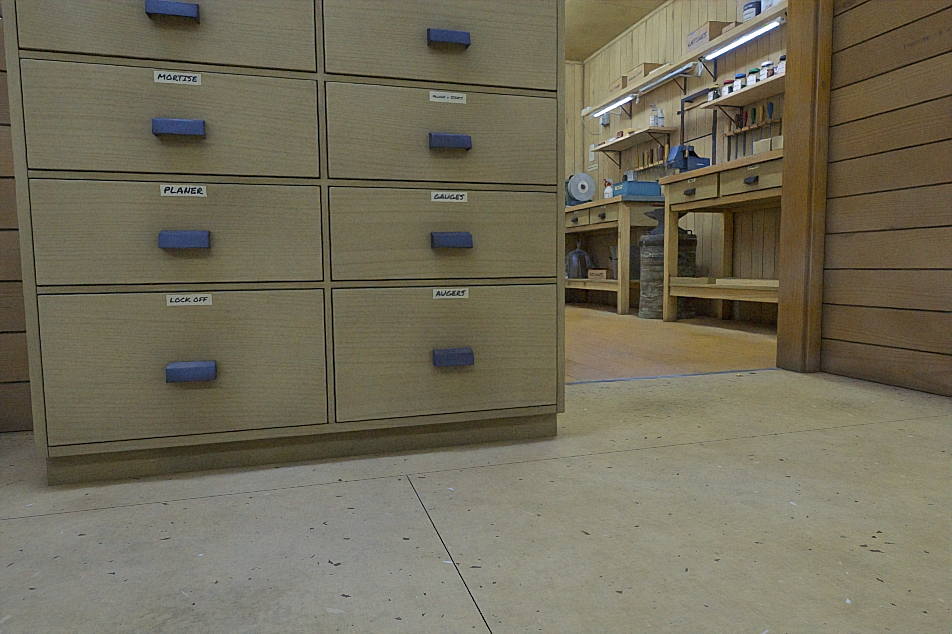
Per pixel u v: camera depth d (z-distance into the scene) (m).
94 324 0.980
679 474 1.040
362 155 1.081
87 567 0.737
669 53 4.450
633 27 4.872
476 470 1.071
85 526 0.856
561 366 1.231
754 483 0.993
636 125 4.907
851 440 1.227
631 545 0.779
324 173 1.069
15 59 0.925
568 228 5.206
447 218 1.135
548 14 1.160
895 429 1.304
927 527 0.822
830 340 1.956
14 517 0.890
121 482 1.031
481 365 1.177
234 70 1.015
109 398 0.995
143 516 0.888
